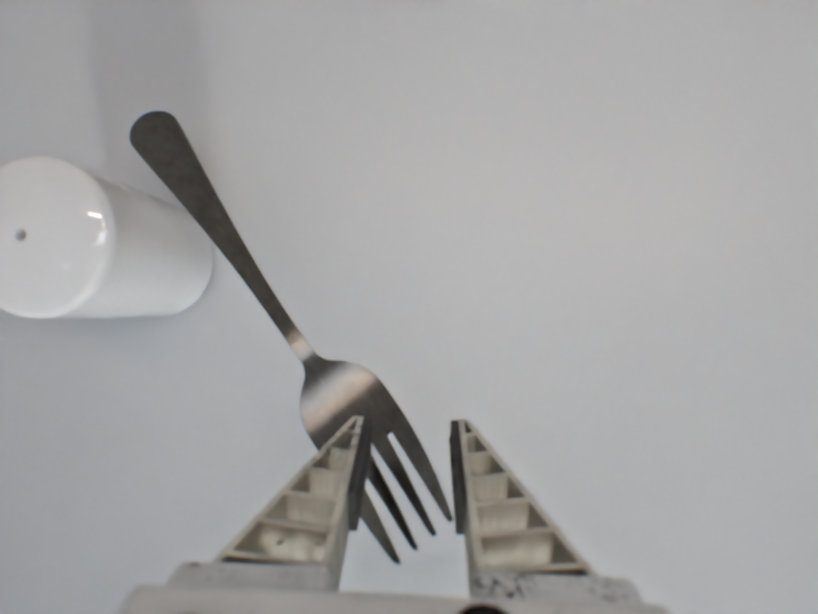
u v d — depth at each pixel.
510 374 0.231
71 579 0.249
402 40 0.237
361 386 0.165
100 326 0.249
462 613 0.067
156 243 0.193
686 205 0.225
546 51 0.231
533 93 0.231
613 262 0.227
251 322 0.242
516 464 0.230
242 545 0.100
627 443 0.226
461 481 0.119
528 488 0.230
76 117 0.251
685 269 0.224
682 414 0.224
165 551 0.245
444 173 0.234
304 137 0.240
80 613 0.248
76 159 0.251
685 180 0.225
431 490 0.131
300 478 0.118
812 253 0.220
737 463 0.222
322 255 0.239
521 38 0.232
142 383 0.247
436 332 0.234
